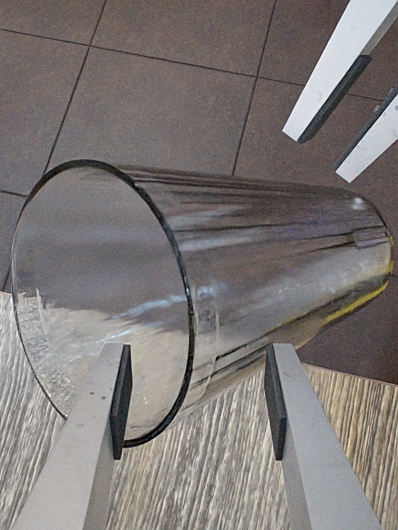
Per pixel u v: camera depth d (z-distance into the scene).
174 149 1.188
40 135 1.209
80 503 0.118
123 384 0.157
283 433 0.147
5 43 1.284
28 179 1.178
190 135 1.197
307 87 0.171
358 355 1.046
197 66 1.249
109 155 1.189
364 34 0.159
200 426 0.326
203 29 1.279
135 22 1.290
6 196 1.167
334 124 1.194
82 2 1.312
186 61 1.254
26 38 1.287
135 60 1.259
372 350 1.048
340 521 0.114
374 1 0.155
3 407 0.333
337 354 1.047
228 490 0.315
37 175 1.180
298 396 0.150
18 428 0.329
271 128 1.196
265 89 1.226
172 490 0.316
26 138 1.207
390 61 1.237
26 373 0.339
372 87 1.219
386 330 1.058
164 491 0.316
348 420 0.325
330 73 0.166
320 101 0.171
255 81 1.232
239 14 1.288
